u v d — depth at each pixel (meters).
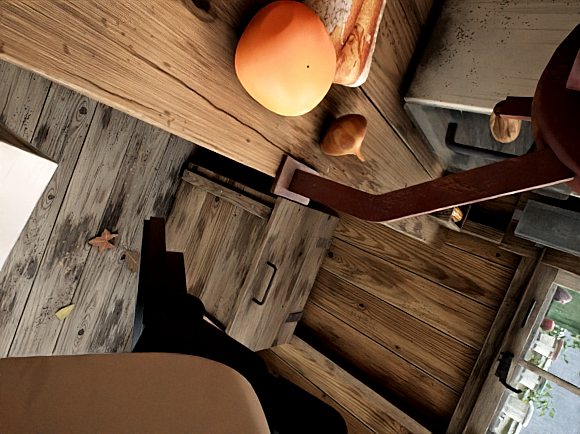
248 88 0.243
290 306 1.242
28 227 0.994
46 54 0.173
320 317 1.376
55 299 1.122
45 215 1.017
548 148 0.237
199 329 0.087
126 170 1.158
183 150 1.302
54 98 0.937
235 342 0.090
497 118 0.330
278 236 1.035
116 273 1.260
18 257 1.000
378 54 0.415
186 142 1.300
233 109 0.275
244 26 0.257
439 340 1.124
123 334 1.376
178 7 0.215
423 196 0.278
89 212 1.111
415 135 0.599
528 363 0.995
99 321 1.273
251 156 0.309
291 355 1.419
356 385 1.188
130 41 0.201
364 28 0.302
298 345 1.341
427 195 0.277
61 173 1.012
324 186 0.332
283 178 0.344
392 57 0.444
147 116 0.223
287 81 0.229
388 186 0.583
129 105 0.212
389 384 1.186
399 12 0.420
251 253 1.042
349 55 0.303
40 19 0.167
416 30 0.469
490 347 0.993
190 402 0.052
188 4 0.219
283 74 0.225
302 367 1.381
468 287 1.104
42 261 1.052
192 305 0.093
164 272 0.096
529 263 0.976
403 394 1.156
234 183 1.135
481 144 0.544
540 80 0.249
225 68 0.257
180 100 0.237
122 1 0.191
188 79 0.237
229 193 1.124
